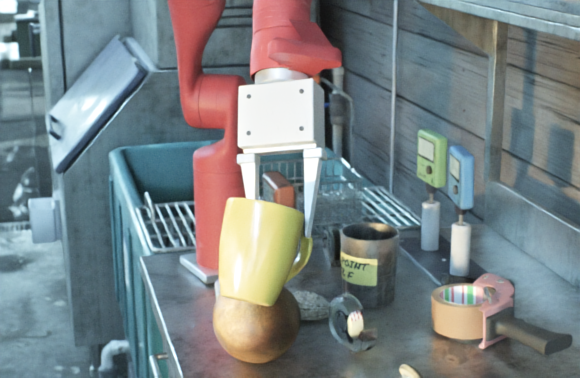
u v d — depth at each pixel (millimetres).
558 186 1886
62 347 3419
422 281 1686
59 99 3737
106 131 2939
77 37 3687
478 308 1439
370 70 2877
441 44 2368
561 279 1689
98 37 3706
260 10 1179
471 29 1824
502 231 1900
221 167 1650
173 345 1455
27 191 5243
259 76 1167
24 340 3473
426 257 1763
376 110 2854
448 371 1367
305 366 1386
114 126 2940
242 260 1058
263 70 1163
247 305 1332
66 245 3136
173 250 1993
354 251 1558
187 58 1587
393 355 1416
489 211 1948
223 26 2942
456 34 2281
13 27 11921
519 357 1406
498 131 1882
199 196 1681
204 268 1705
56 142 3168
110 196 2784
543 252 1750
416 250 1799
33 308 3747
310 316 1530
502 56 1842
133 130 2958
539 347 1354
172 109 2969
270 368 1381
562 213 1880
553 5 1341
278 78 1152
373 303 1577
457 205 1629
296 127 1140
